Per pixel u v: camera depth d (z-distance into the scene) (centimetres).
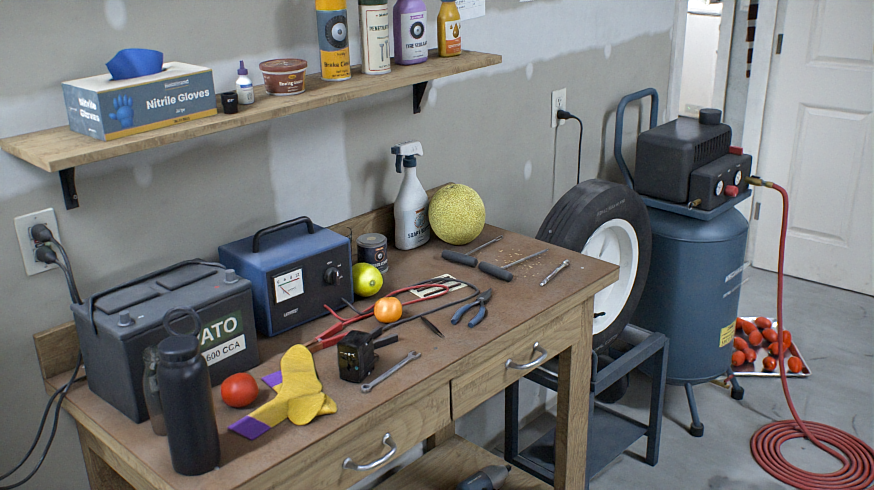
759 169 396.8
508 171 250.8
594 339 242.7
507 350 178.5
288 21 181.2
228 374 157.2
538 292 188.6
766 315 364.6
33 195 151.2
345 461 149.4
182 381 125.6
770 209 393.9
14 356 156.2
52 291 158.3
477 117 234.3
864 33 346.3
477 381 173.4
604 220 230.1
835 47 354.8
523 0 235.7
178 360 125.1
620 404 305.3
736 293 280.2
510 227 258.7
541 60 248.8
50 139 143.3
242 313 156.2
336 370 160.2
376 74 186.5
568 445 213.1
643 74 292.6
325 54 179.5
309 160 195.0
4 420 157.9
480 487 226.4
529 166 257.9
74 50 150.0
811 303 373.9
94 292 164.5
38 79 146.8
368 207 212.5
